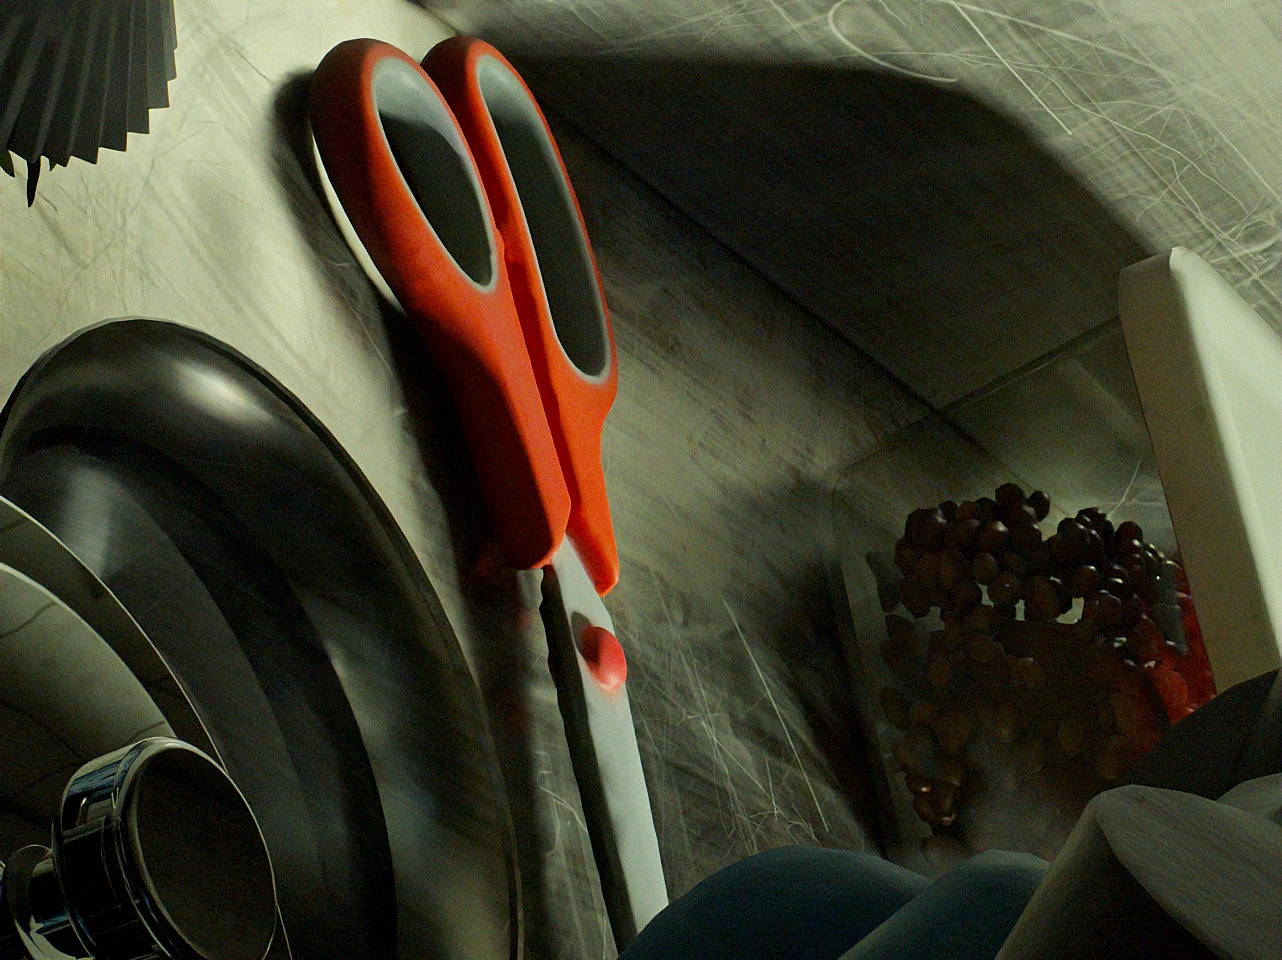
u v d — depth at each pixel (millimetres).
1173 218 683
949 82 618
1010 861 105
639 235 614
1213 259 703
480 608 495
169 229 449
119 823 220
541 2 566
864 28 596
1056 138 645
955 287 689
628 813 487
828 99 614
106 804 221
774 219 649
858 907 136
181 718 265
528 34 574
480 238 521
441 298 501
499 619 499
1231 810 79
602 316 552
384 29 542
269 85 495
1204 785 105
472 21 567
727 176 631
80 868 220
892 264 675
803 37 594
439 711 406
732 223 647
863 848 600
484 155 537
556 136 595
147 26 382
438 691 407
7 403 337
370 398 487
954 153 641
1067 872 71
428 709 406
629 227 611
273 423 393
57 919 226
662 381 598
